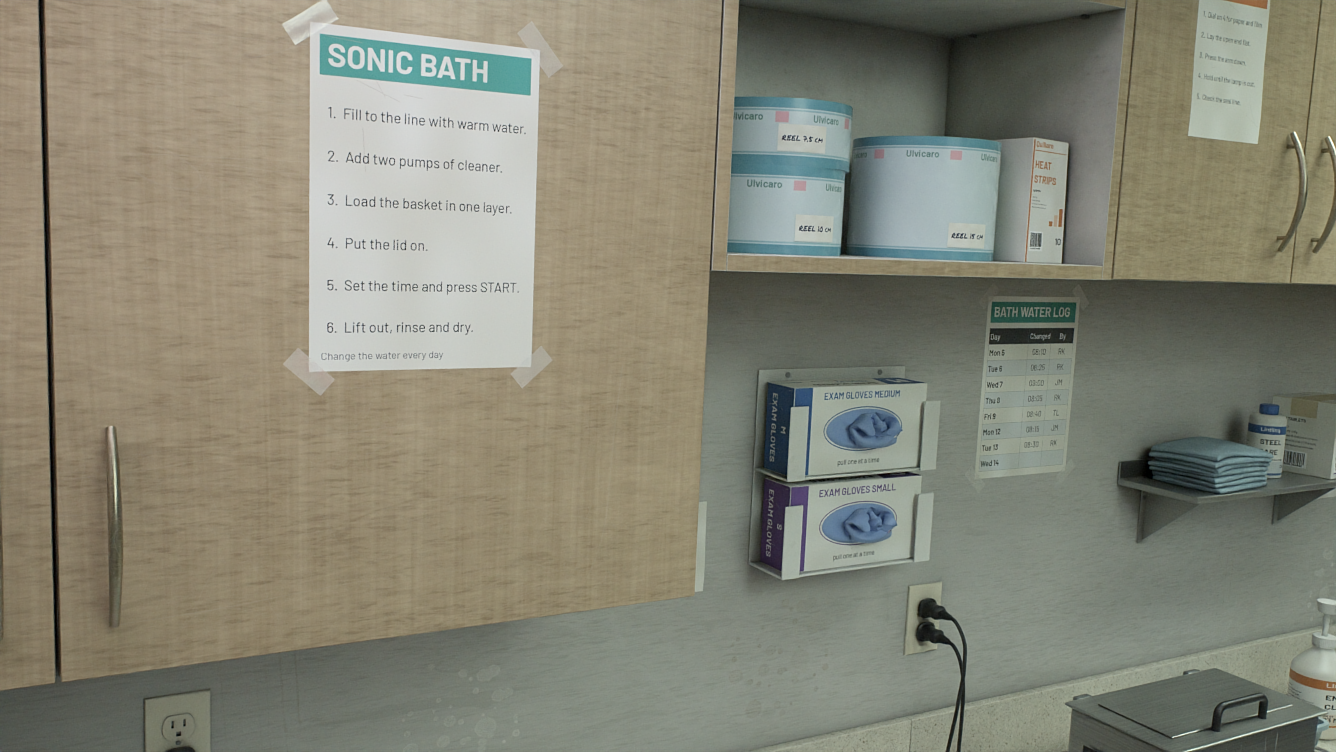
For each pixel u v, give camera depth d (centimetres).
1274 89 162.1
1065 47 154.3
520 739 154.6
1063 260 155.5
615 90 113.0
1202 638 225.0
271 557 102.6
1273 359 224.5
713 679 168.9
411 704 146.4
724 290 161.1
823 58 161.8
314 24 98.3
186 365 97.1
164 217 94.8
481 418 110.6
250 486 100.9
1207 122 155.7
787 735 177.1
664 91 115.6
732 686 170.8
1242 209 162.1
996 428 190.3
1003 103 164.0
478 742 151.7
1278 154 164.4
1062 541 201.7
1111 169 148.5
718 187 120.2
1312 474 215.5
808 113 131.4
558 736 157.4
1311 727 162.6
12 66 88.2
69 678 95.8
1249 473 201.3
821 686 179.2
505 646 151.8
